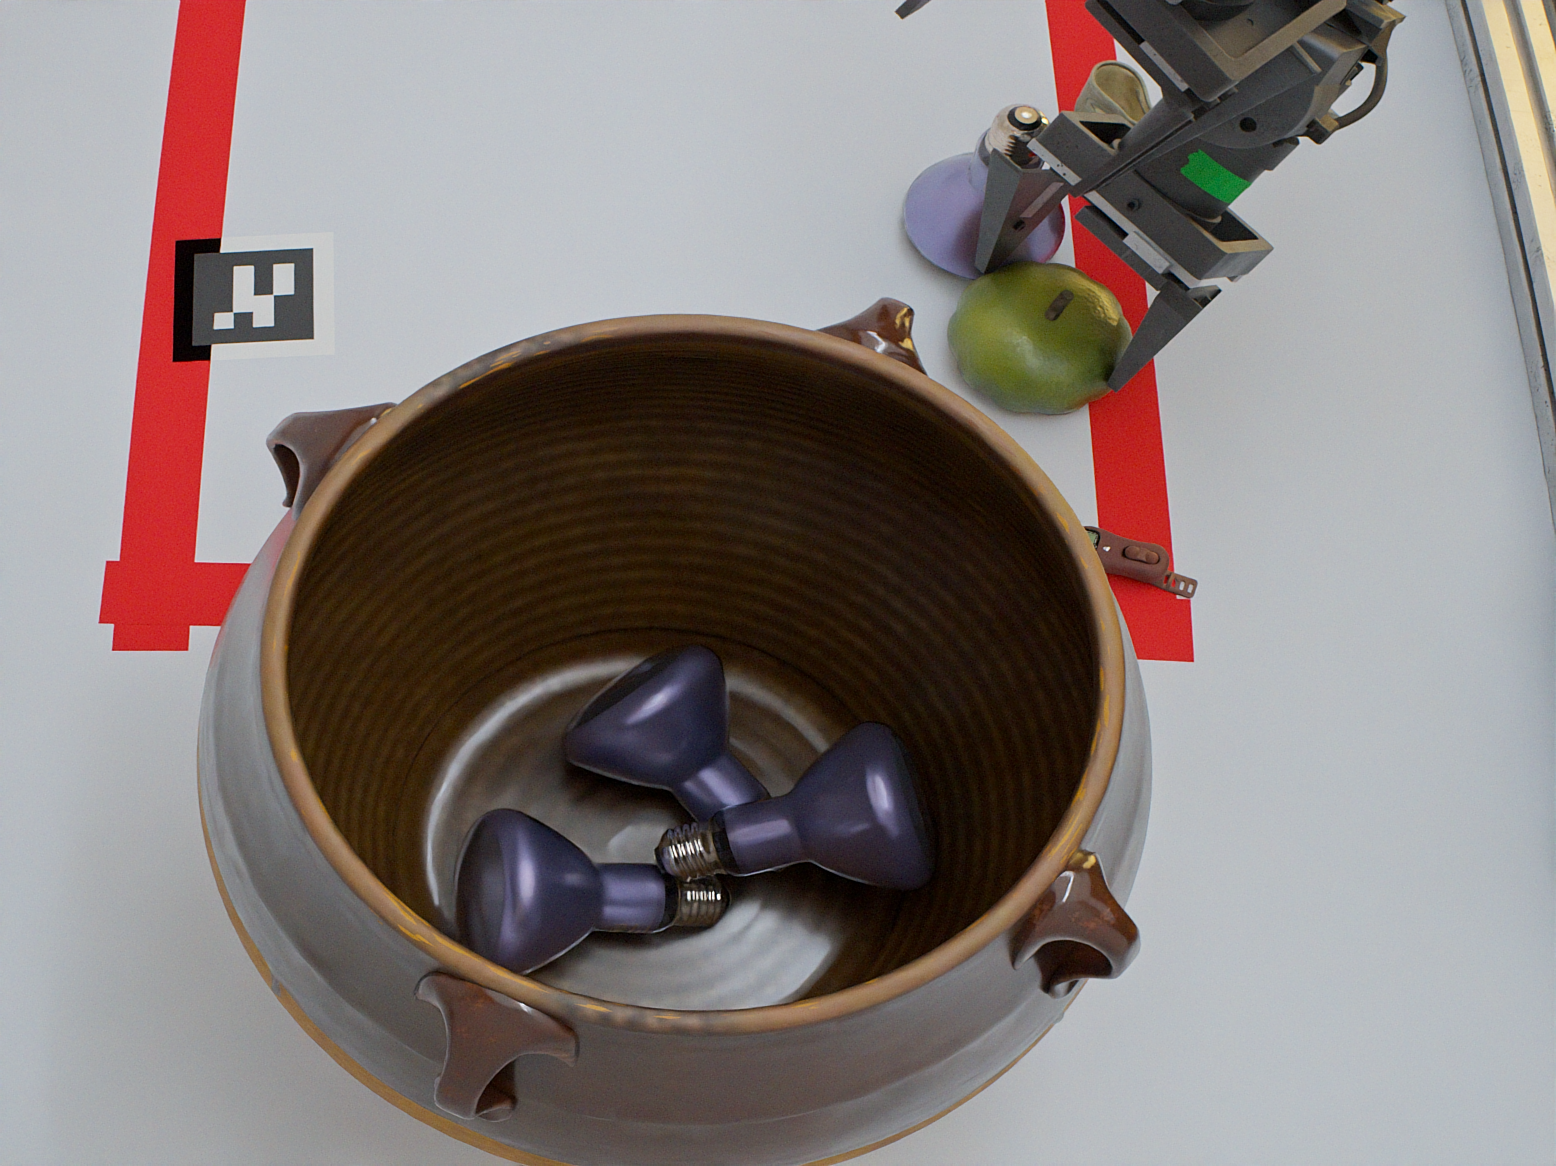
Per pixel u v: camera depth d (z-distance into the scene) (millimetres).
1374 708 956
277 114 1030
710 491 861
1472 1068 914
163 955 921
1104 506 980
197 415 986
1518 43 1019
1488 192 1031
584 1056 638
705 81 1038
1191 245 846
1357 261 1017
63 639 957
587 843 923
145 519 973
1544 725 955
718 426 828
